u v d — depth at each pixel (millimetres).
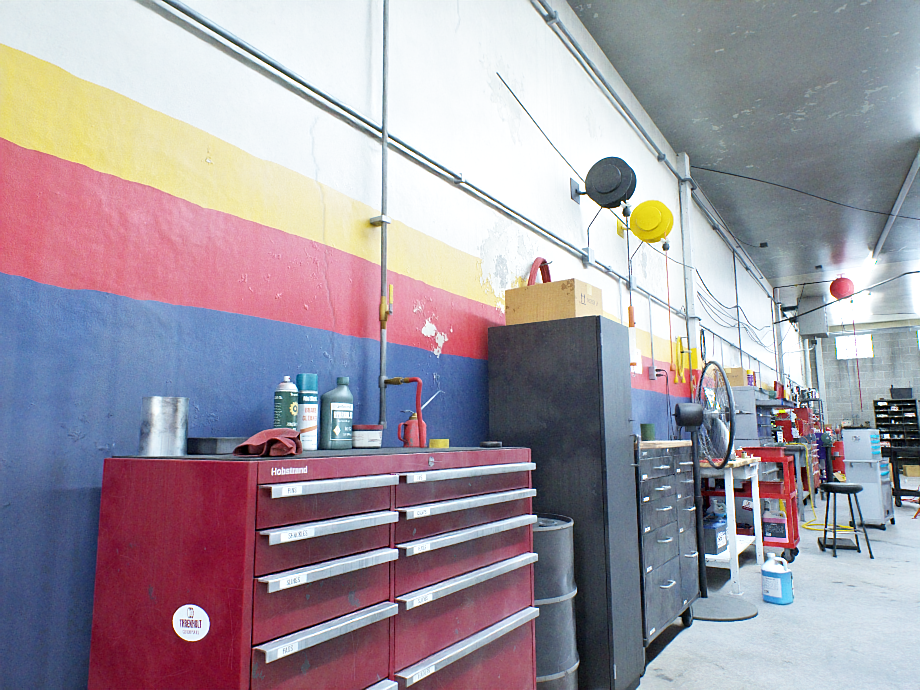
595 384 2559
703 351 6780
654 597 2835
